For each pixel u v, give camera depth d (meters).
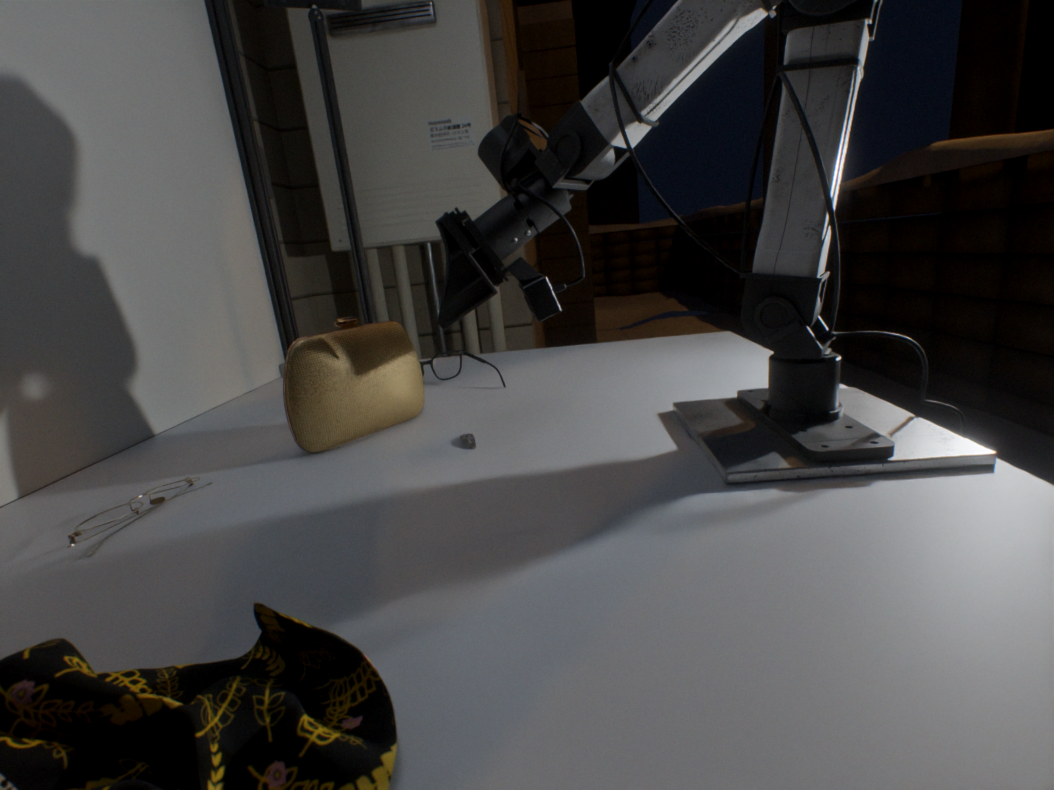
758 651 0.267
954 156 2.570
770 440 0.500
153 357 0.798
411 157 1.350
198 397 0.887
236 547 0.429
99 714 0.200
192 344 0.884
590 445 0.566
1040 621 0.267
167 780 0.211
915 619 0.277
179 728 0.202
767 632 0.279
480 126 1.324
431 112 1.320
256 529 0.456
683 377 0.798
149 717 0.202
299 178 1.605
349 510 0.473
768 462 0.454
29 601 0.382
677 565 0.344
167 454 0.691
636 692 0.251
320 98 1.324
